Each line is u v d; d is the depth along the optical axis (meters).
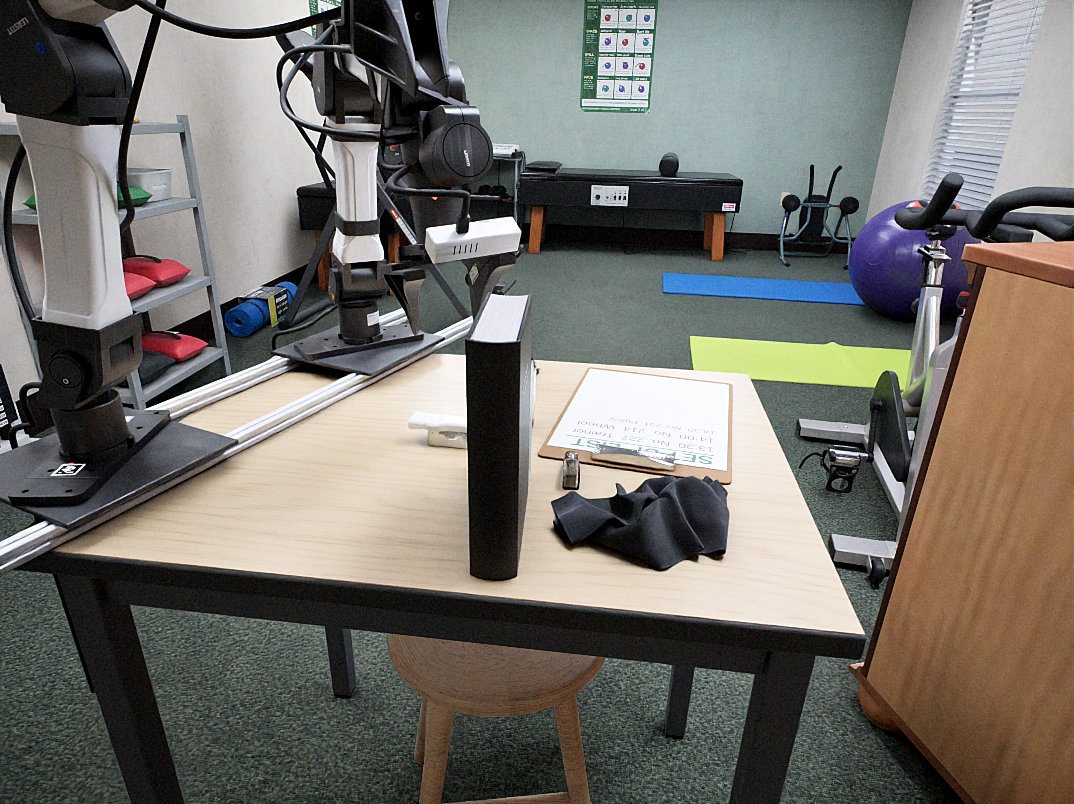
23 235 2.364
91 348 0.644
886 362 3.423
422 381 1.023
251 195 3.794
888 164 5.579
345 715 1.372
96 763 1.259
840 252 6.135
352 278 1.001
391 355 1.049
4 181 2.277
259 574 0.600
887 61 5.510
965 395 1.086
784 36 5.530
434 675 0.882
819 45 5.524
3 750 1.279
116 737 0.752
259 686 1.434
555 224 6.352
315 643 1.552
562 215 6.317
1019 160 3.724
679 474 0.773
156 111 2.984
